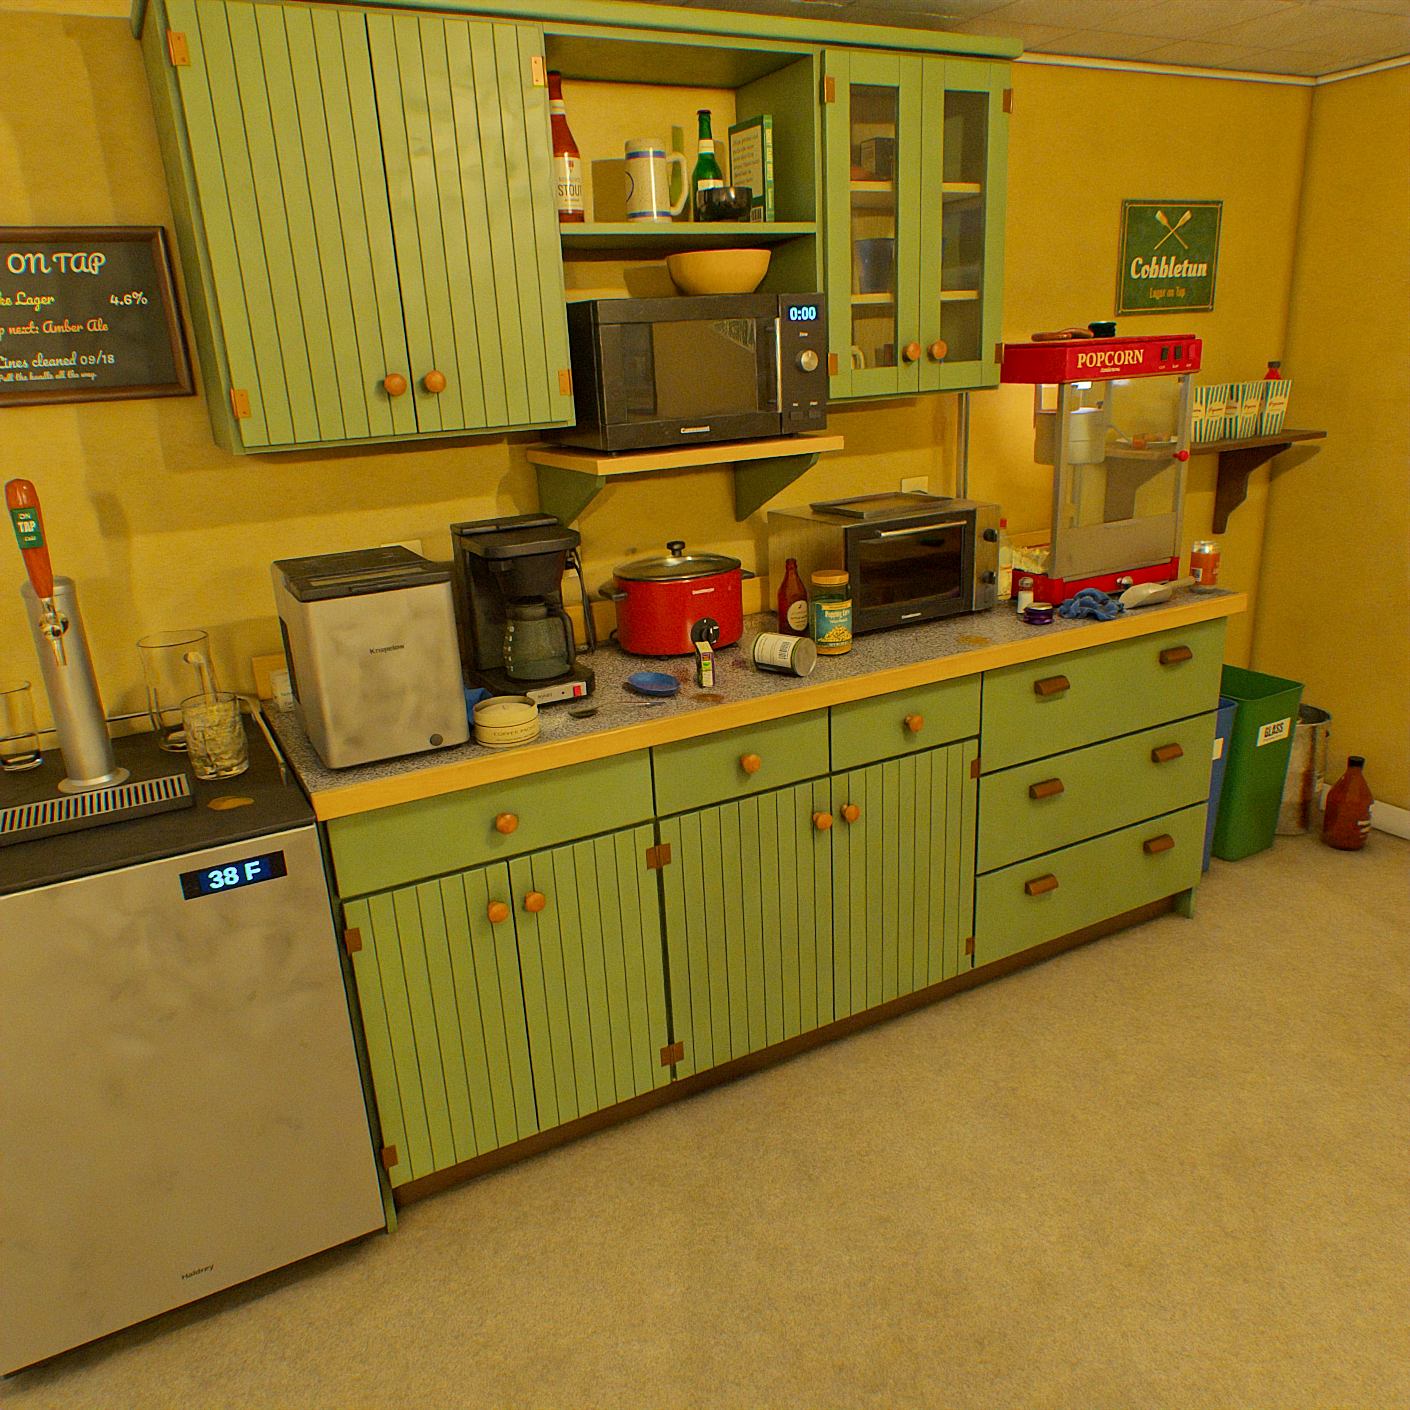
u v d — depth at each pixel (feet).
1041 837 8.653
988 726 8.073
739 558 9.006
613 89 7.582
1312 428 11.306
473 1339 6.091
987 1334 5.956
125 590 6.964
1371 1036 8.222
